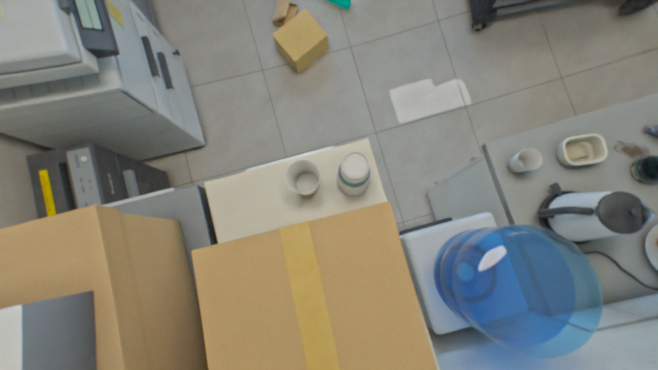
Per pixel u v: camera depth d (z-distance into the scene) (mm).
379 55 2269
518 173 1226
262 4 2314
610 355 868
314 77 2245
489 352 1021
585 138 1216
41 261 521
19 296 514
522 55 2268
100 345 505
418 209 2120
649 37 2279
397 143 2182
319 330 506
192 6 2307
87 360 487
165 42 2003
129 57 1522
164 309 634
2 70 1182
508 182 1221
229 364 500
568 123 1253
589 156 1231
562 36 2284
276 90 2231
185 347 668
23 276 518
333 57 2265
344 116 2207
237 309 511
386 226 530
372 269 520
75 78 1384
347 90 2233
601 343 933
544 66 2257
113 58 1406
